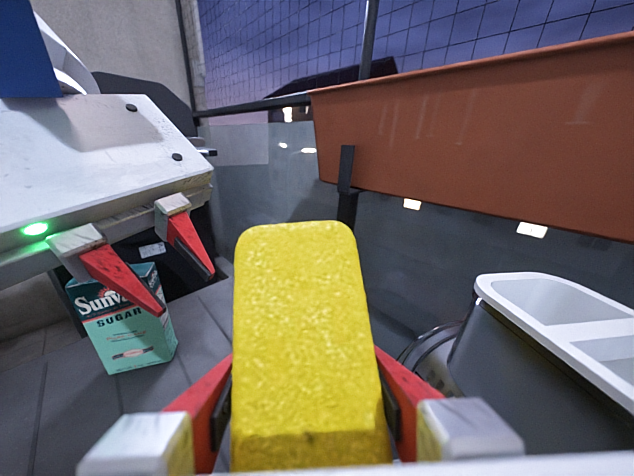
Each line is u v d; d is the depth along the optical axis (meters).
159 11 0.999
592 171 0.178
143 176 0.118
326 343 0.074
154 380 0.328
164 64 1.068
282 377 0.070
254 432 0.065
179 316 0.447
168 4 1.014
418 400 0.057
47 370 0.335
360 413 0.068
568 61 0.167
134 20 0.952
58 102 0.115
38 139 0.101
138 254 0.697
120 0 0.907
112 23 0.911
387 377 0.072
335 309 0.077
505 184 0.220
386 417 0.069
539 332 0.089
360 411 0.068
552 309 0.130
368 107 0.291
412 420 0.056
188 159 0.140
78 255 0.094
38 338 0.993
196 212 0.788
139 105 0.142
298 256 0.083
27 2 0.087
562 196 0.195
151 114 0.144
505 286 0.126
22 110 0.104
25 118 0.103
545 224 0.210
